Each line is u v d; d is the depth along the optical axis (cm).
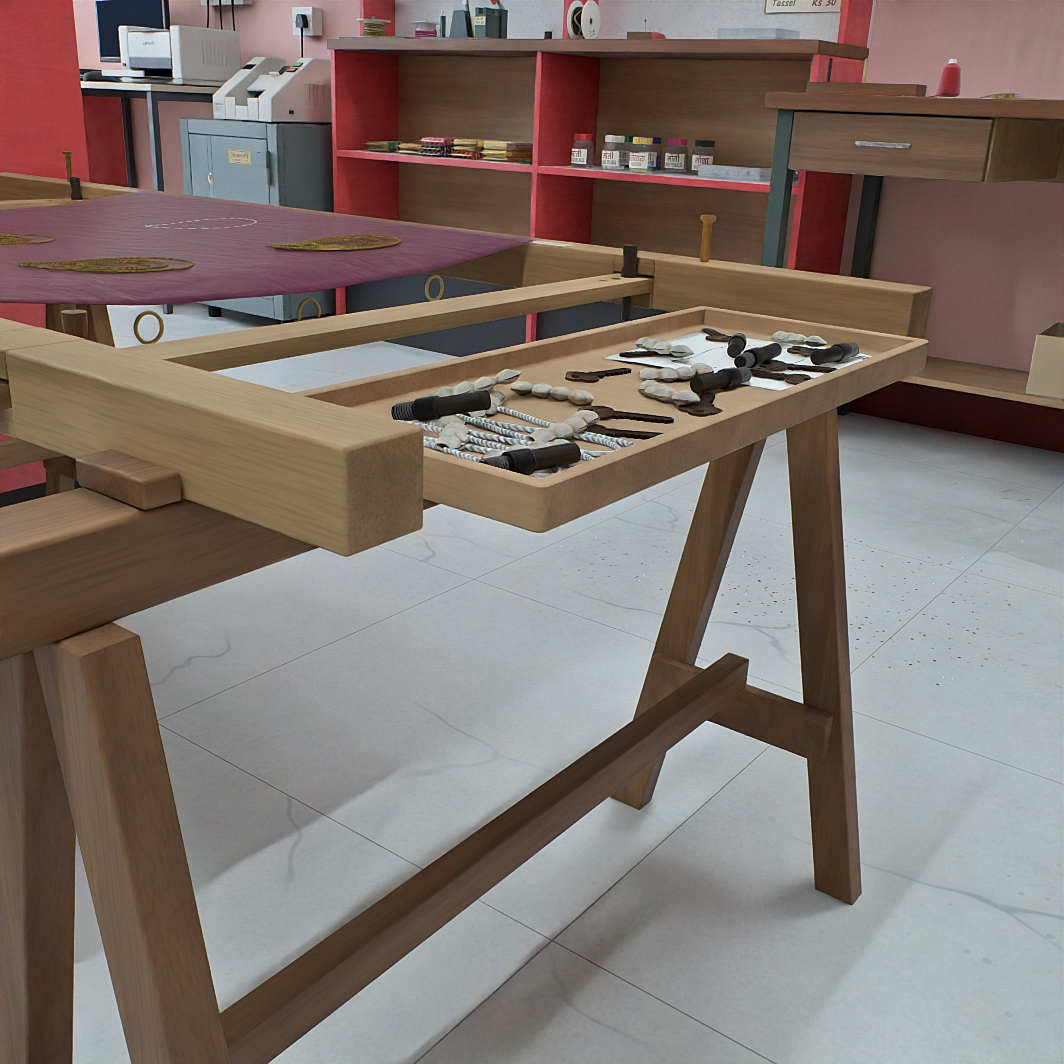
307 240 106.8
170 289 81.5
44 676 47.2
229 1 397.7
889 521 220.9
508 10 333.2
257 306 371.7
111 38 426.5
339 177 356.9
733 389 70.4
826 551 103.4
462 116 354.9
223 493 47.4
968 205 271.8
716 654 163.0
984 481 248.7
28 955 56.6
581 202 330.0
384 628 166.5
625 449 51.8
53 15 178.3
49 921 56.7
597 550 199.7
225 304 381.3
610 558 196.4
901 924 109.6
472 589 181.3
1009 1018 98.6
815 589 105.1
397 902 74.1
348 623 167.5
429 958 102.5
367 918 72.5
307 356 340.0
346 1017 95.5
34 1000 58.4
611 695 150.2
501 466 50.1
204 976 50.5
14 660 48.5
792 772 134.4
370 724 140.6
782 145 236.5
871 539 210.9
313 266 94.4
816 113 229.2
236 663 154.2
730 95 300.1
